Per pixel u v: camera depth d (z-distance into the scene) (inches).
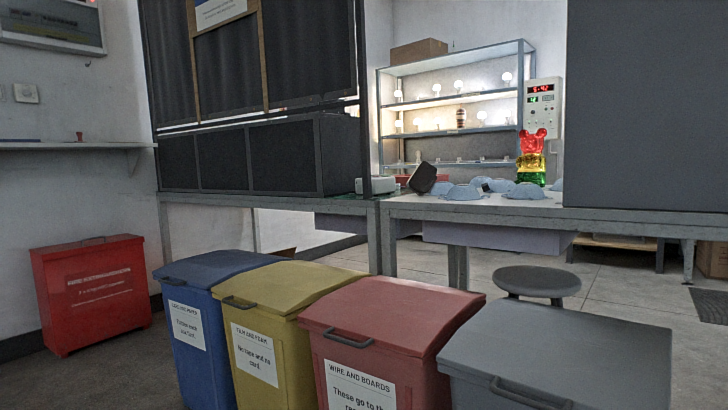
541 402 24.20
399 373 31.38
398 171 181.49
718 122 31.83
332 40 54.89
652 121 34.41
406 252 143.66
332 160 60.81
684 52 32.53
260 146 67.24
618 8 34.83
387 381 32.30
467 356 28.09
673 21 32.70
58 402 59.78
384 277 47.07
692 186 33.34
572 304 89.16
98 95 83.43
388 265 53.62
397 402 32.07
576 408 22.85
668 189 34.35
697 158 32.91
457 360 27.84
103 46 80.56
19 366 71.37
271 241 123.27
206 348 50.83
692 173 33.23
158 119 88.31
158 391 61.59
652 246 110.33
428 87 165.66
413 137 167.38
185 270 53.55
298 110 60.53
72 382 65.24
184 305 52.07
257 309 41.21
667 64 33.29
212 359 50.34
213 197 77.87
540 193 47.21
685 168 33.47
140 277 83.42
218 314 49.58
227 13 67.62
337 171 61.89
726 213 32.47
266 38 63.05
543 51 138.22
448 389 35.32
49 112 76.84
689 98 32.72
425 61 147.43
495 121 150.51
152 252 93.94
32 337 75.91
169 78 82.72
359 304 37.53
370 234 54.83
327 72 56.34
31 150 74.88
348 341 31.56
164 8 80.85
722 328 74.62
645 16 33.77
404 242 160.43
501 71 146.76
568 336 29.35
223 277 49.35
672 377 59.58
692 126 32.83
